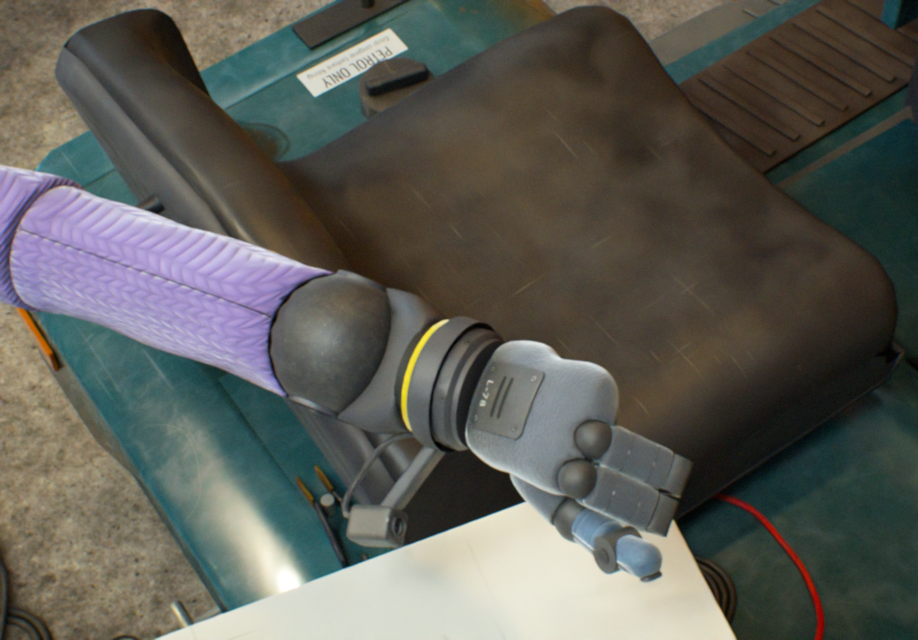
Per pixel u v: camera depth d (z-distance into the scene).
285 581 1.381
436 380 0.807
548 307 1.377
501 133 1.466
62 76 1.253
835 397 1.375
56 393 2.237
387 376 0.829
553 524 0.785
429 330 0.822
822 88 2.094
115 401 1.501
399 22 1.724
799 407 1.345
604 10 1.545
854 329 1.347
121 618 2.050
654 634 0.906
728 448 1.318
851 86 2.084
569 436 0.758
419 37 1.711
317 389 0.839
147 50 1.225
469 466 1.069
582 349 1.349
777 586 1.356
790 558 1.370
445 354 0.809
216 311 0.861
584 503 0.757
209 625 0.914
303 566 1.381
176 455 1.459
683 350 1.330
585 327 1.361
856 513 1.392
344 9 1.732
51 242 0.910
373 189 1.450
